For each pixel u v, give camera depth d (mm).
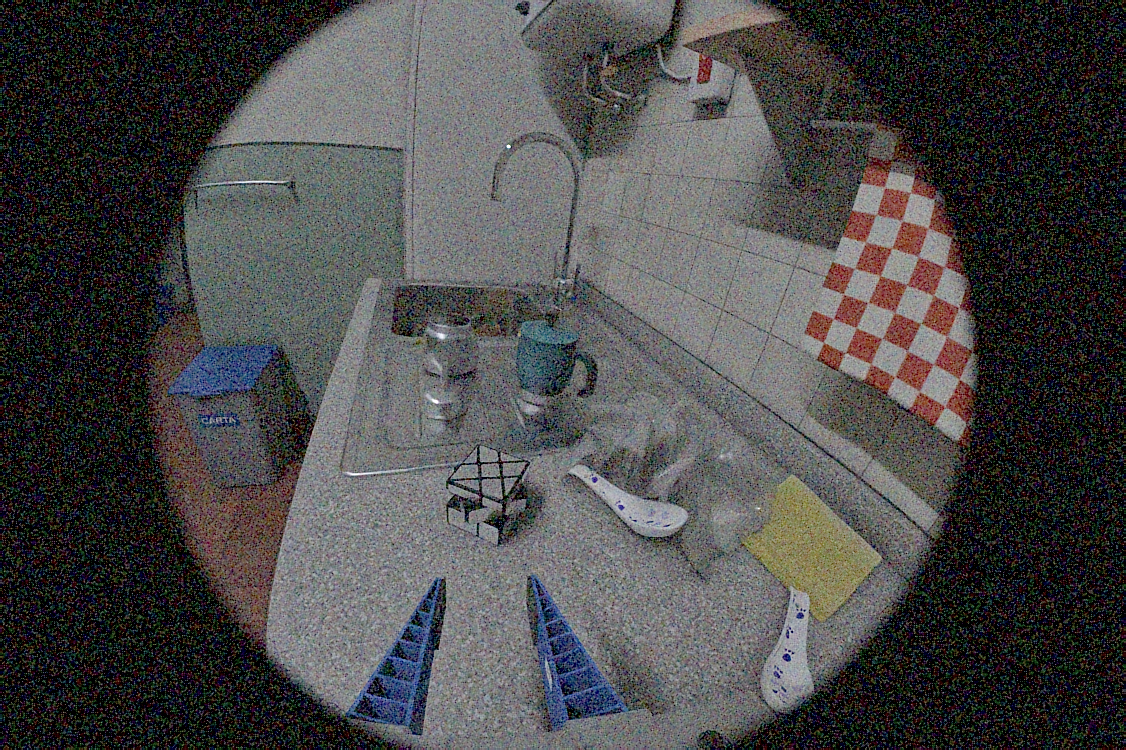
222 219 1144
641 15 576
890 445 361
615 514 370
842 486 396
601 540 339
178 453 1338
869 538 361
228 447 1198
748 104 506
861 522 372
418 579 278
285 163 1151
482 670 226
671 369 691
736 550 345
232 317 1309
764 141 490
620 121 843
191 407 1076
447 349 555
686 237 663
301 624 225
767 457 493
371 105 1169
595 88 951
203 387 1066
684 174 655
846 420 410
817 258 436
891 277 292
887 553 339
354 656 216
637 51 763
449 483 305
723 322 592
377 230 1376
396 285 937
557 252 954
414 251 995
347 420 438
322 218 1283
